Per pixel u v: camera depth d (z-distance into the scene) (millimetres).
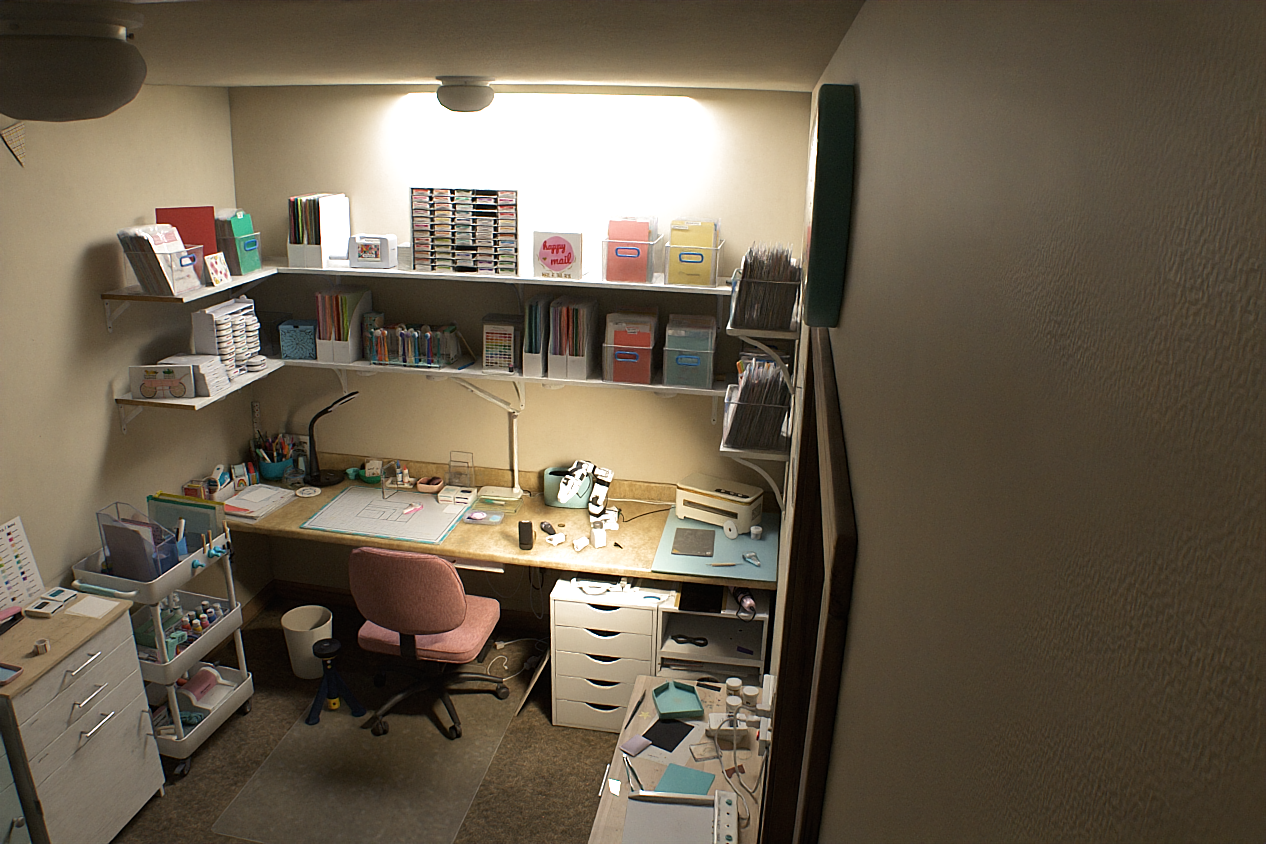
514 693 3815
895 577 382
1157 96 132
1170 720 113
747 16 958
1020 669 185
